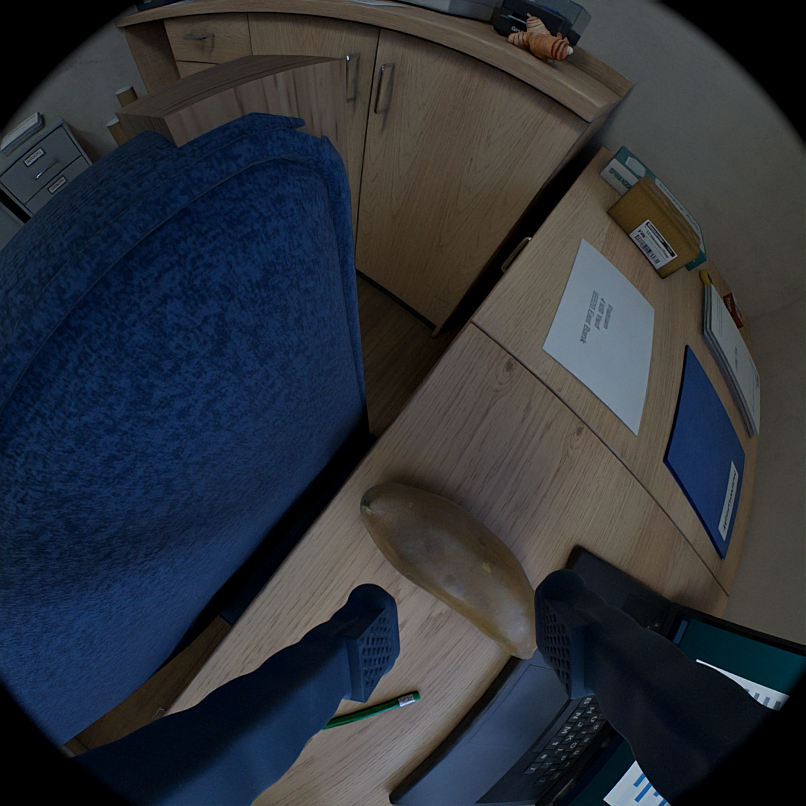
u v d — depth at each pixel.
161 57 0.381
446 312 0.837
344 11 0.188
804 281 0.270
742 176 0.260
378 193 0.577
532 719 0.150
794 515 0.211
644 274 0.322
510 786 0.126
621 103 0.341
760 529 0.269
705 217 0.412
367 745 0.138
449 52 0.225
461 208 0.496
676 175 0.392
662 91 0.251
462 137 0.356
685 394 0.279
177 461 0.052
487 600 0.134
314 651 0.058
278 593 0.160
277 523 0.197
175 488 0.056
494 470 0.207
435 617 0.175
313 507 0.411
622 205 0.308
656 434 0.256
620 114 0.366
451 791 0.120
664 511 0.243
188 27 0.227
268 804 0.097
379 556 0.178
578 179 0.348
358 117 0.404
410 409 0.203
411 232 0.637
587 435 0.232
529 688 0.158
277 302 0.054
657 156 0.391
